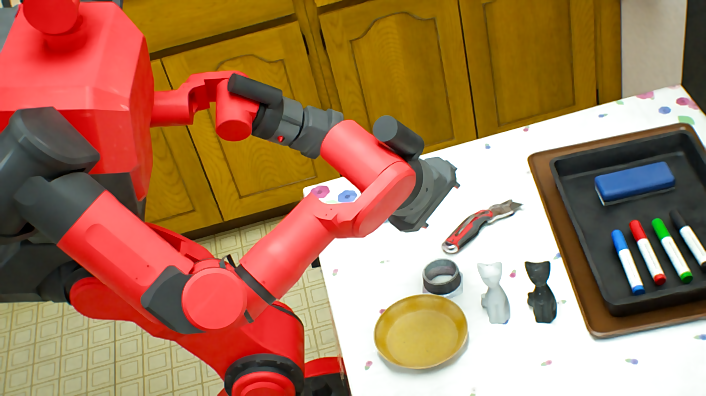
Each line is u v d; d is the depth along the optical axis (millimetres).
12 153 1127
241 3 2351
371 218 1216
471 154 1813
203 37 2390
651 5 2382
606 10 2593
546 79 2684
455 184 1412
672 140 1675
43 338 2731
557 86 2707
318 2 2389
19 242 1486
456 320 1511
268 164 2686
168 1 2311
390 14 2454
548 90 2710
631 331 1431
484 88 2653
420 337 1507
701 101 2022
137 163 1331
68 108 1234
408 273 1619
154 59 2427
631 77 2673
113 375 2577
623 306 1436
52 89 1236
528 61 2634
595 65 2703
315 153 1857
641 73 2585
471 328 1507
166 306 1163
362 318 1565
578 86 2711
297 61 2485
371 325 1551
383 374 1474
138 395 2509
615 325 1449
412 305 1547
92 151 1205
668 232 1537
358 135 1243
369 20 2449
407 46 2530
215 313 1164
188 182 2662
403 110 2658
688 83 2064
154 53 2416
